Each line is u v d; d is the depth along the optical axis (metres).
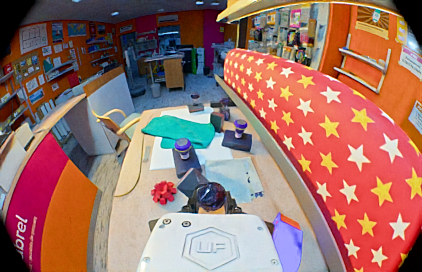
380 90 0.481
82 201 0.700
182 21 3.958
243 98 0.362
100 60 2.958
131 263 0.152
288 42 1.085
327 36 0.681
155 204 0.270
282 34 1.090
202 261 0.057
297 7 0.795
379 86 0.476
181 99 2.816
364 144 0.073
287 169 0.167
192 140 0.427
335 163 0.110
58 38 0.859
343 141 0.099
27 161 0.213
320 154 0.134
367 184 0.064
